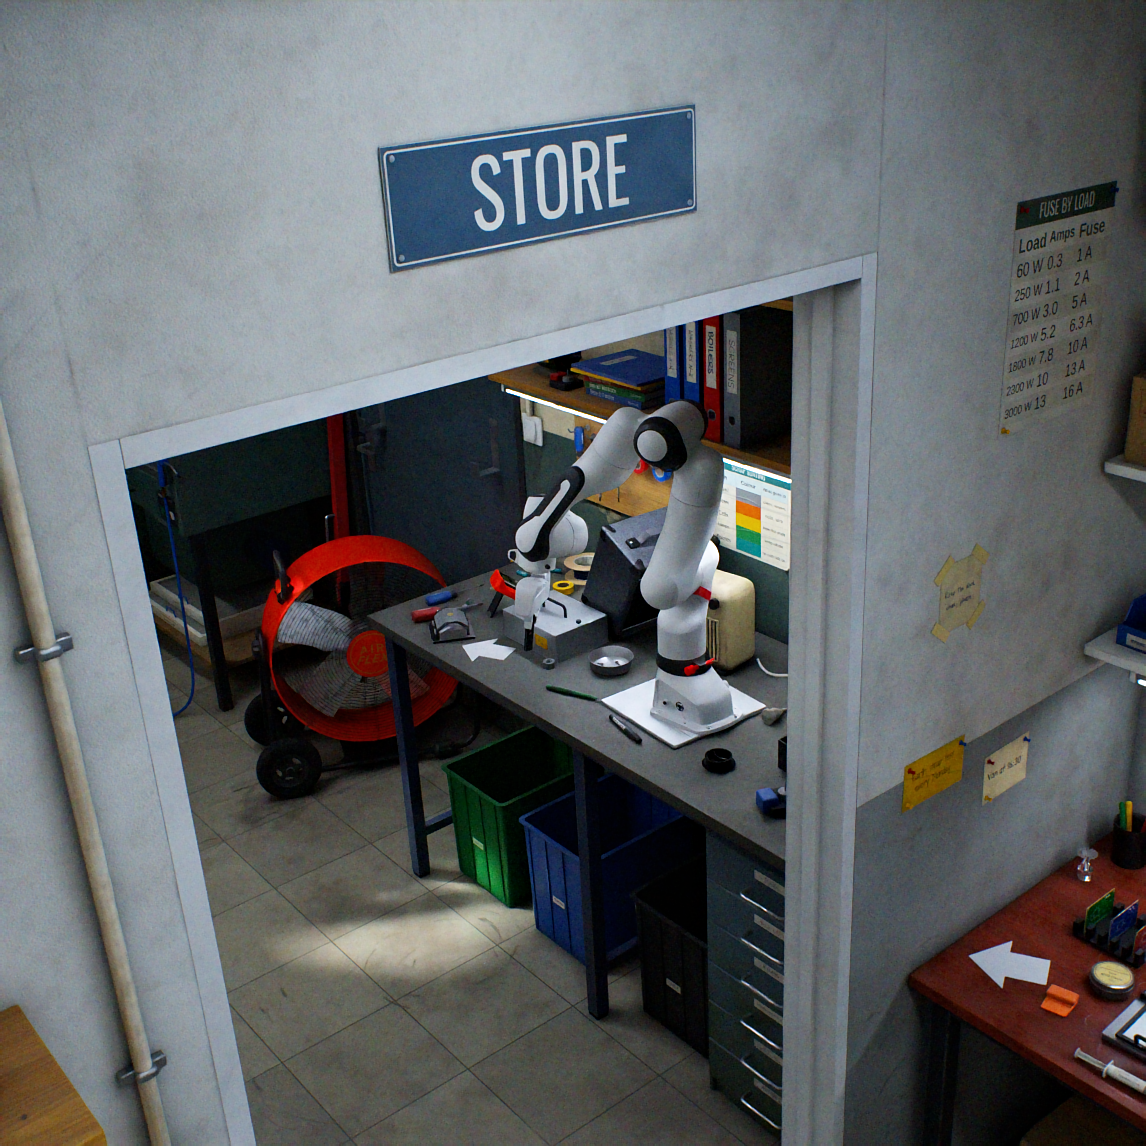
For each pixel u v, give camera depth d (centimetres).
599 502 395.3
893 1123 262.8
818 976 238.8
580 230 153.3
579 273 155.4
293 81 127.7
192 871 146.0
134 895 142.4
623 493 385.4
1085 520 242.5
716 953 309.7
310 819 444.1
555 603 356.5
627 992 363.3
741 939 294.5
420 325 144.2
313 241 133.7
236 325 131.2
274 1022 359.4
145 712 137.0
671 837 373.6
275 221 130.6
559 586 389.6
